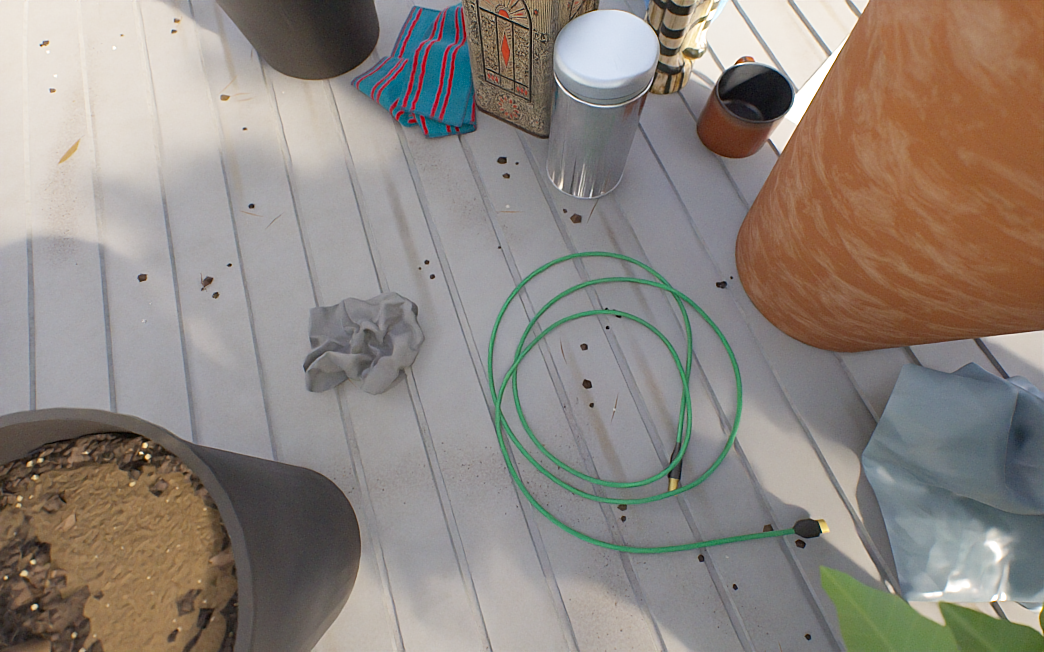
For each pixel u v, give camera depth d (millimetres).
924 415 319
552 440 375
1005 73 157
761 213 359
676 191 454
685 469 367
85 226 440
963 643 155
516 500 360
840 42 515
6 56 509
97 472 210
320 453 372
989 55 159
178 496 206
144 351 400
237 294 418
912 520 342
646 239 436
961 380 313
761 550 348
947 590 329
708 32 522
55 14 529
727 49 514
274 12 417
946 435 312
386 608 338
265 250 432
